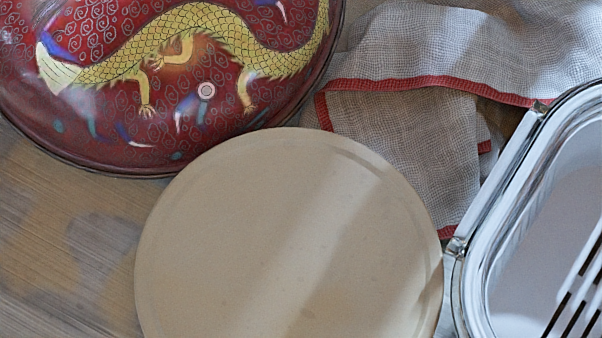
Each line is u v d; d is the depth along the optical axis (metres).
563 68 0.602
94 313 0.615
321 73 0.575
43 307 0.616
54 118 0.546
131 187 0.628
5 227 0.625
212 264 0.534
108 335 0.613
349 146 0.542
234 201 0.540
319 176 0.541
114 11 0.535
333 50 0.578
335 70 0.602
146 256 0.534
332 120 0.611
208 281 0.533
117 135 0.544
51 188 0.629
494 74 0.596
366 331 0.526
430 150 0.598
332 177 0.541
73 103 0.540
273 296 0.531
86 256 0.621
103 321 0.614
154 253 0.535
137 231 0.623
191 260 0.535
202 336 0.528
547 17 0.602
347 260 0.533
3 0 0.545
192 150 0.556
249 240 0.536
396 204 0.537
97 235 0.623
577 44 0.598
